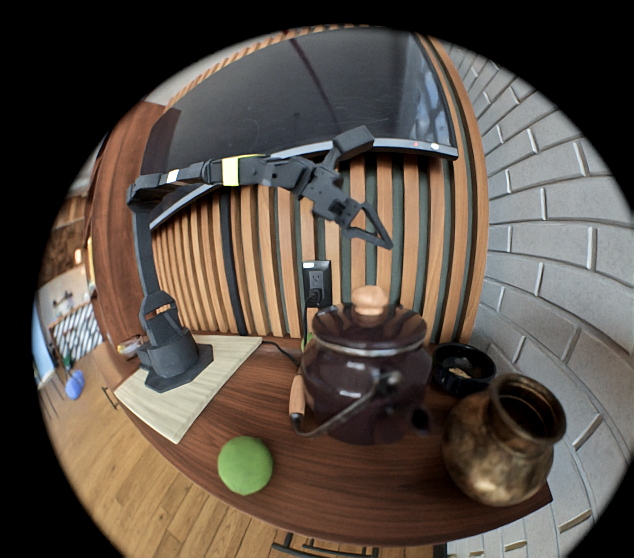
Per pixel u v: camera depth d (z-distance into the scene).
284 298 0.479
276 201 0.359
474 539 0.168
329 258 0.386
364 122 0.175
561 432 0.061
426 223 0.335
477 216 0.278
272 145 0.212
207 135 0.179
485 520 0.088
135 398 0.206
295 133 0.197
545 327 0.187
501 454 0.093
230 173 0.146
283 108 0.159
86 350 1.161
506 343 0.306
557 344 0.157
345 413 0.168
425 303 0.394
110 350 0.393
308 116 0.174
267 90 0.119
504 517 0.080
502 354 0.326
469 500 0.119
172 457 0.148
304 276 0.409
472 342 0.467
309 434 0.179
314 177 0.170
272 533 0.353
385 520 0.120
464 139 0.199
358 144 0.132
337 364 0.186
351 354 0.176
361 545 0.097
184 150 0.192
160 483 0.360
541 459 0.071
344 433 0.200
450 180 0.269
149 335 0.245
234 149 0.213
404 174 0.271
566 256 0.118
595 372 0.073
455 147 0.168
